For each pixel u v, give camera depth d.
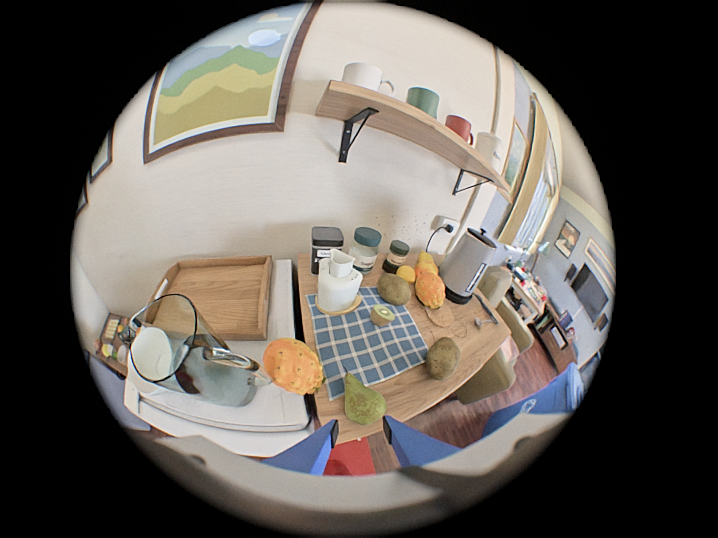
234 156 0.270
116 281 0.239
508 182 0.487
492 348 0.296
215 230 0.378
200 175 0.261
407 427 0.063
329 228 0.418
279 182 0.357
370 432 0.162
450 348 0.229
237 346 0.254
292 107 0.231
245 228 0.410
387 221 0.525
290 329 0.315
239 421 0.145
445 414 0.694
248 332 0.253
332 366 0.250
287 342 0.196
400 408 0.197
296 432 0.163
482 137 0.260
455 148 0.238
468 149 0.213
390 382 0.237
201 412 0.125
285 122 0.255
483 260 0.342
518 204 0.554
